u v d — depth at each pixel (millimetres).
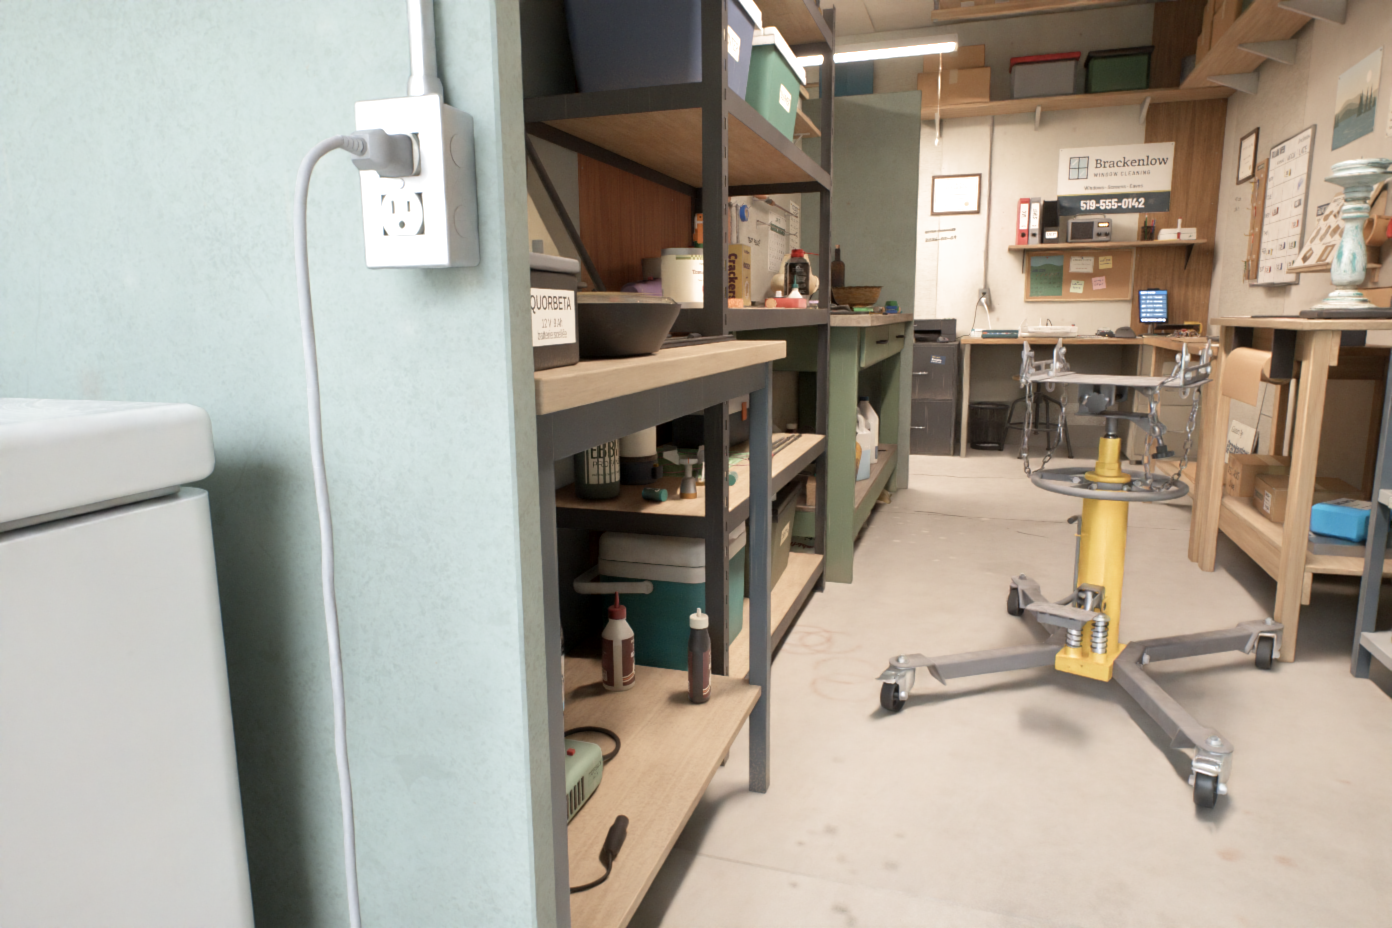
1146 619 2579
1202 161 5338
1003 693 2089
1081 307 5683
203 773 631
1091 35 5410
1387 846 1484
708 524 1685
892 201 4292
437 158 584
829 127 2636
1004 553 3292
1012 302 5809
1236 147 5011
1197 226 5404
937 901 1360
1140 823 1556
